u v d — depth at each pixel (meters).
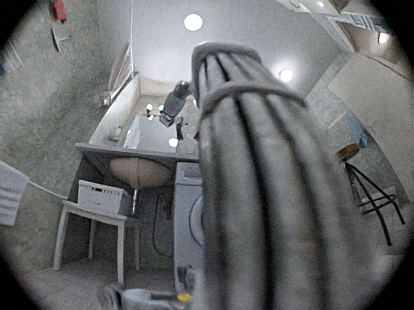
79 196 0.524
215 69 0.249
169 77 1.753
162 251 0.877
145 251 0.833
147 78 1.711
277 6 0.726
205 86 0.247
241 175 0.109
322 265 0.051
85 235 0.619
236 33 1.162
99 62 1.172
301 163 0.107
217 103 0.181
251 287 0.054
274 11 0.795
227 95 0.173
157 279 0.552
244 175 0.106
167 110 0.736
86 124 0.855
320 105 1.615
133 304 0.110
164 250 0.887
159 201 1.140
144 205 1.076
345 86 0.944
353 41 0.527
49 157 0.573
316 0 0.228
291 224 0.070
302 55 1.243
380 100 0.496
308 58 1.253
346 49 0.760
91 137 0.807
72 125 0.801
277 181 0.091
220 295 0.076
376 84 0.498
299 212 0.073
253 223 0.082
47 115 0.602
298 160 0.113
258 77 0.206
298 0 0.326
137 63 1.452
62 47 0.487
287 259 0.056
